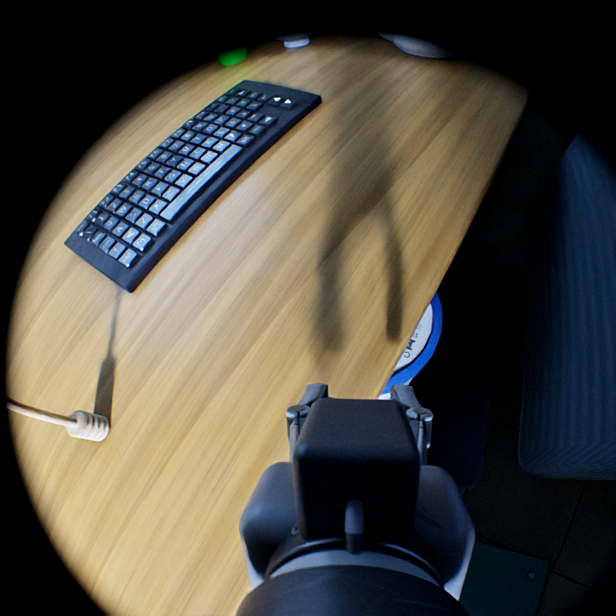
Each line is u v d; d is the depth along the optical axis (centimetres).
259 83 33.4
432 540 6.0
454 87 32.2
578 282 27.4
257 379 21.9
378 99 32.0
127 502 19.8
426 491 7.0
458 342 49.9
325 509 5.3
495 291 53.0
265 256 25.4
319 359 21.9
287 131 31.0
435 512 6.3
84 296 26.3
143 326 24.4
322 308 23.3
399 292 23.1
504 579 75.0
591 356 23.8
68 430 19.1
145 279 26.0
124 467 20.6
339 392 21.0
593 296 24.8
